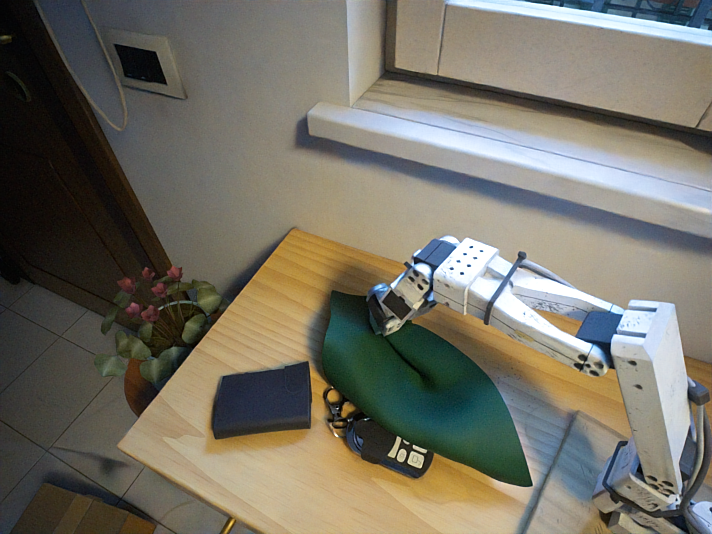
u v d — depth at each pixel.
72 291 1.467
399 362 0.493
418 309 0.402
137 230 0.891
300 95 0.488
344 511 0.401
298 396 0.450
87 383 1.356
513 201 0.468
